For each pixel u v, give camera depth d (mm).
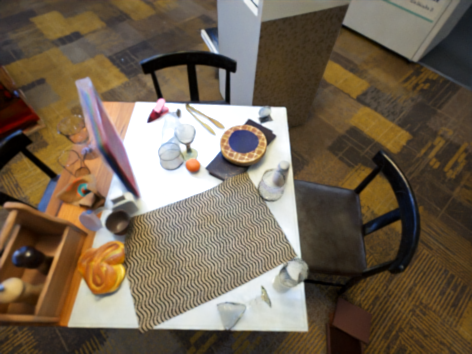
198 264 804
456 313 1435
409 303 1451
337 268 1085
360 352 1320
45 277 758
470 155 2002
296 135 2038
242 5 1315
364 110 2207
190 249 826
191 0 3017
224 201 915
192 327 719
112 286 731
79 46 2507
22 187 1726
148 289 762
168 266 797
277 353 1311
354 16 2610
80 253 809
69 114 2064
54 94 2170
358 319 1374
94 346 1298
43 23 2675
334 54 2590
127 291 759
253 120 1078
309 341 1342
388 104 2255
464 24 2963
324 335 1358
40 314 646
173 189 933
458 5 2047
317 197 1247
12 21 2671
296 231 871
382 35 2522
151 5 2930
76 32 2619
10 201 1061
